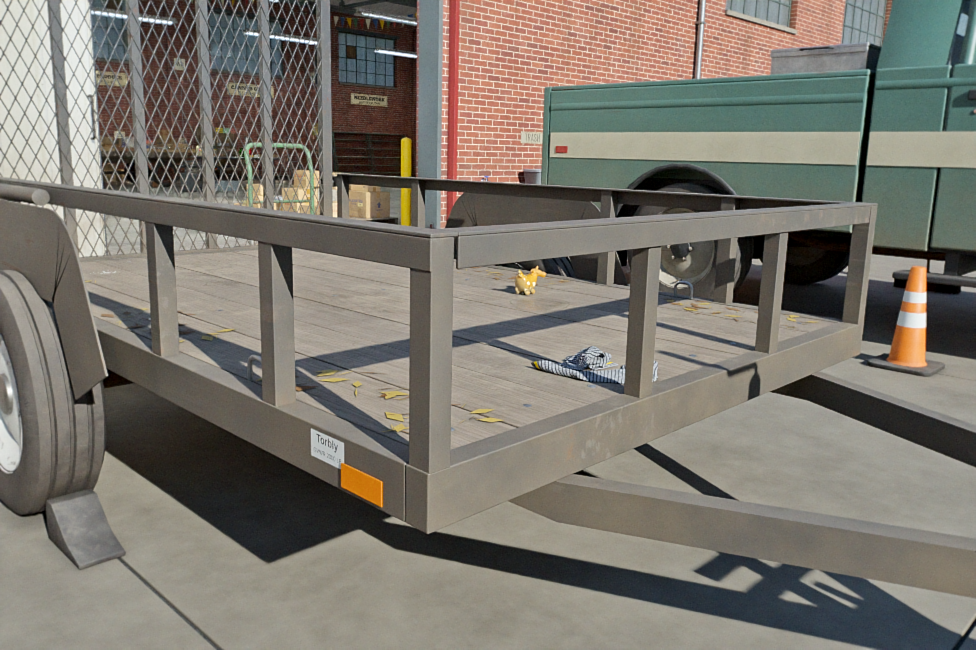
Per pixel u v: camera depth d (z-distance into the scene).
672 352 1.835
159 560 1.782
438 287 1.056
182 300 2.307
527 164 9.308
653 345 1.473
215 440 2.524
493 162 8.906
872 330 4.454
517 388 1.517
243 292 2.466
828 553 1.177
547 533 1.956
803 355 1.954
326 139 3.754
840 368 3.607
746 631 1.569
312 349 1.775
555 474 1.304
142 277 2.695
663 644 1.520
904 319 3.600
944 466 2.458
